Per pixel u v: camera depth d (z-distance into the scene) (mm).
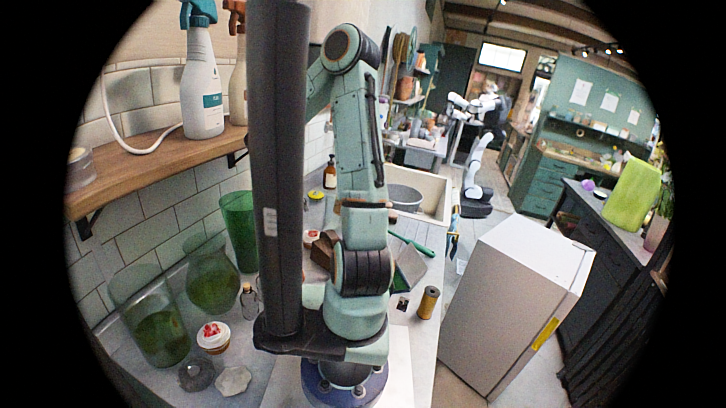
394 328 633
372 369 488
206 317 592
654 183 1284
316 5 580
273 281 305
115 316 467
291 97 212
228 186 750
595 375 1197
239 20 485
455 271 2317
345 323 362
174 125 521
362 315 356
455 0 4714
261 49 188
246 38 191
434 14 3953
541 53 6062
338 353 356
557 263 1083
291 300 330
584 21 3177
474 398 1365
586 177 3414
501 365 1233
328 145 1373
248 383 483
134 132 446
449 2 4908
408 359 566
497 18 4797
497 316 1191
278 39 185
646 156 3073
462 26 6303
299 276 324
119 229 463
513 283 1097
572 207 3625
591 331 1436
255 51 190
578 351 1414
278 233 272
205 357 510
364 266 333
